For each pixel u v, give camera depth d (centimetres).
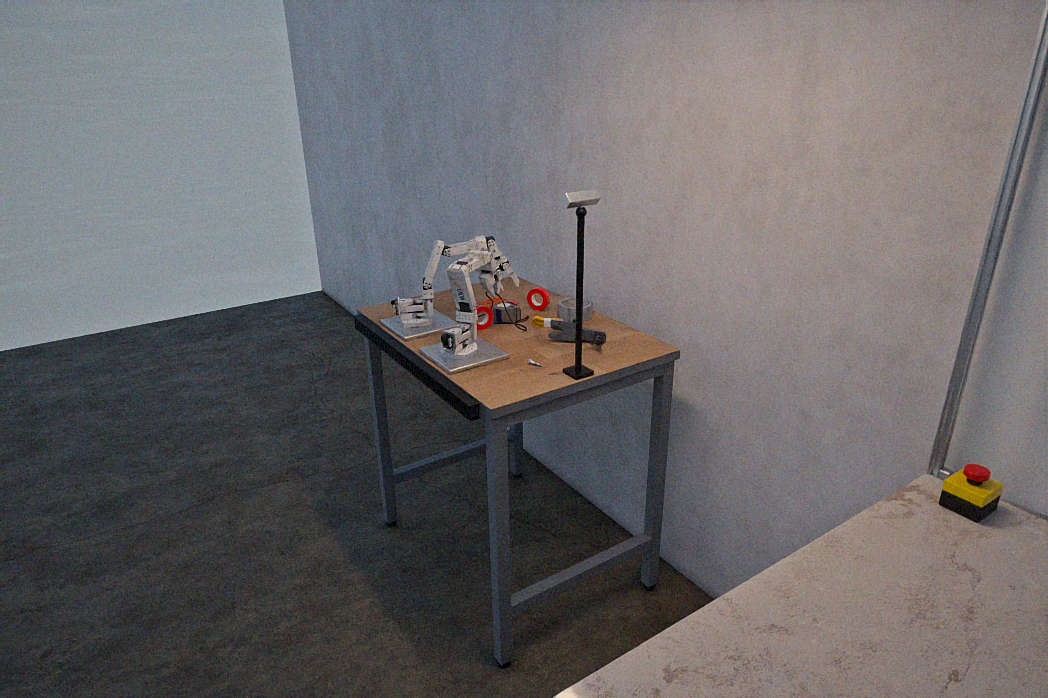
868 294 163.0
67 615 230.8
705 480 223.9
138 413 356.7
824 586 109.9
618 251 233.6
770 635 101.1
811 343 179.0
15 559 256.4
